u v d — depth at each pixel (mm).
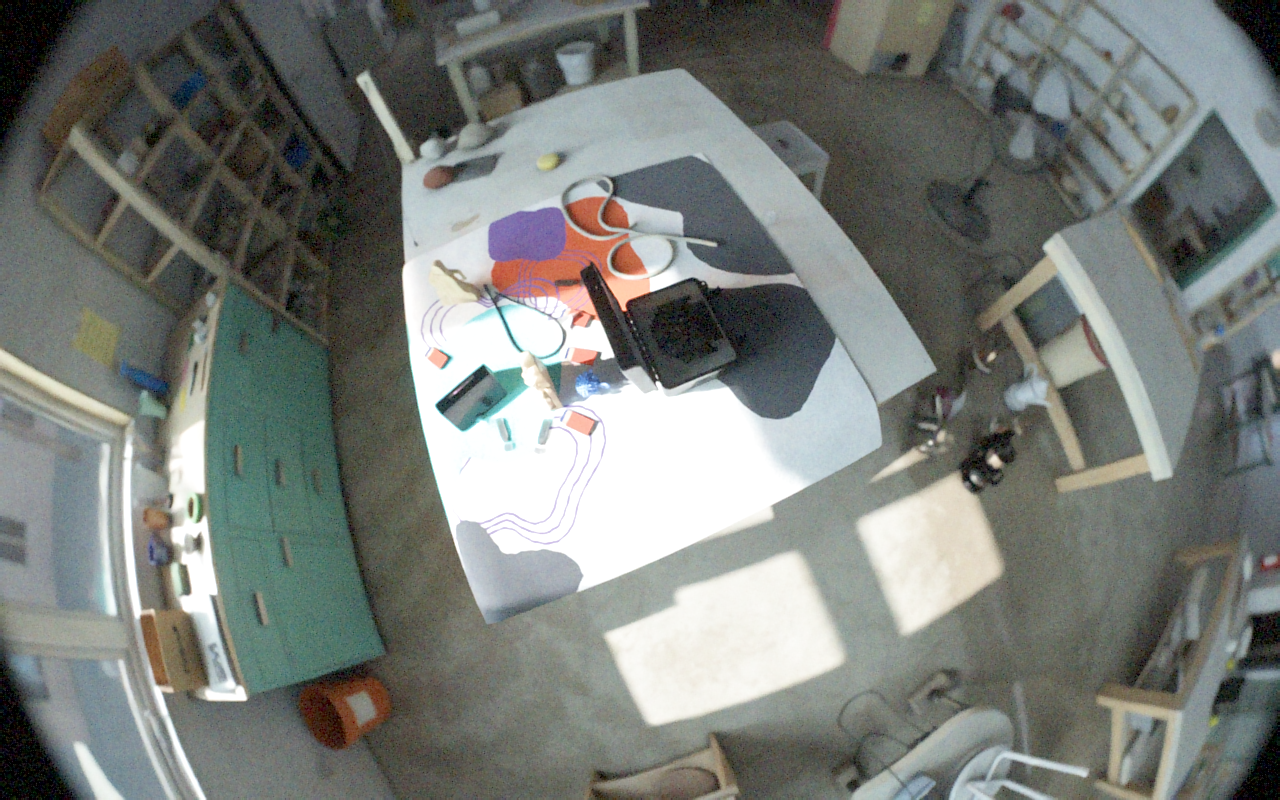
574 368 881
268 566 890
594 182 1068
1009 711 1108
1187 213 1378
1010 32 1777
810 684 1300
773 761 1189
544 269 970
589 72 2093
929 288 1860
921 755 826
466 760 1194
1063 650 1163
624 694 1321
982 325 1748
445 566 1491
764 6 3268
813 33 2981
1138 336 888
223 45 911
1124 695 759
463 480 801
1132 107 1035
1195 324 880
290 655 789
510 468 814
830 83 2557
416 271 985
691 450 816
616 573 778
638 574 1479
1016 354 1726
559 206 1041
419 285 969
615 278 952
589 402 855
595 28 2897
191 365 849
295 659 801
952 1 1718
